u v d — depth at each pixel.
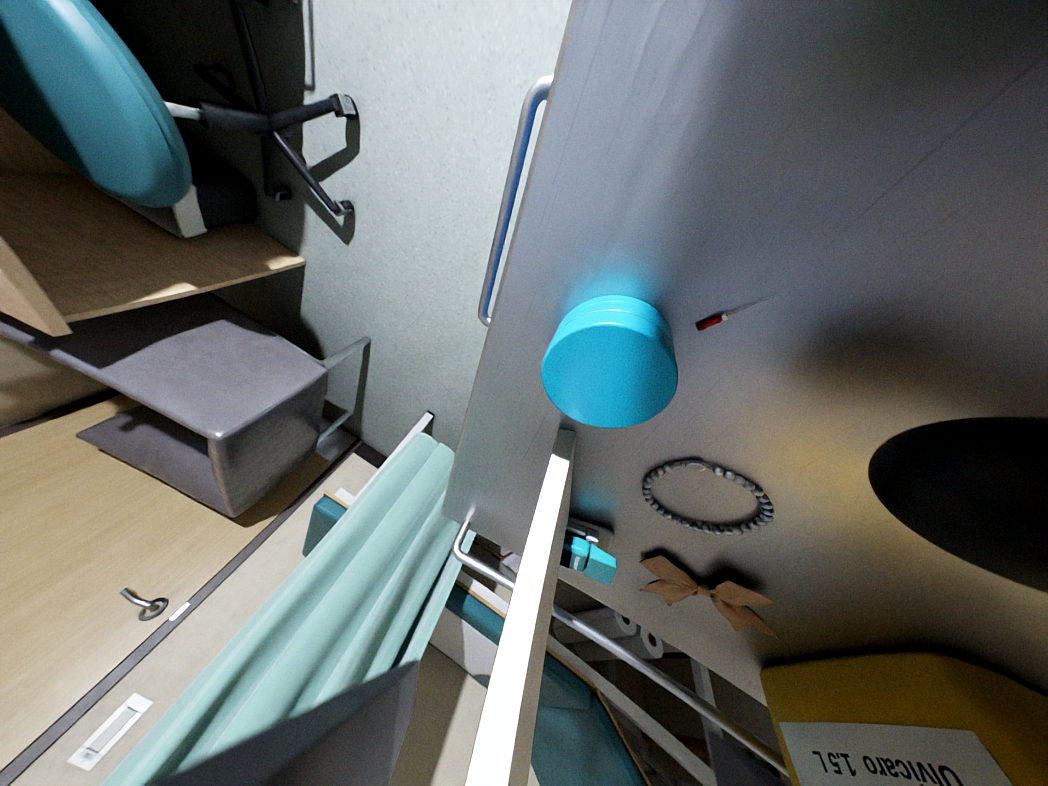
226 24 1.052
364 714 0.072
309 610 0.830
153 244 1.151
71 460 1.542
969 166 0.118
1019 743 0.193
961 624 0.206
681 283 0.156
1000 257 0.126
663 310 0.165
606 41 0.125
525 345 0.206
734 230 0.139
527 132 0.209
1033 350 0.136
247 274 1.237
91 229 1.096
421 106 0.949
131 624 1.326
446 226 1.106
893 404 0.156
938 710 0.210
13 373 1.460
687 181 0.136
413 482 1.110
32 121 0.772
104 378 1.012
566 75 0.133
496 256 0.258
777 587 0.241
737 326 0.158
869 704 0.231
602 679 1.263
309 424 1.467
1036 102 0.111
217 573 1.477
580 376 0.161
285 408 1.196
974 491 0.108
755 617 0.263
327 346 1.710
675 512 0.238
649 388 0.151
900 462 0.121
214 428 1.020
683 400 0.187
